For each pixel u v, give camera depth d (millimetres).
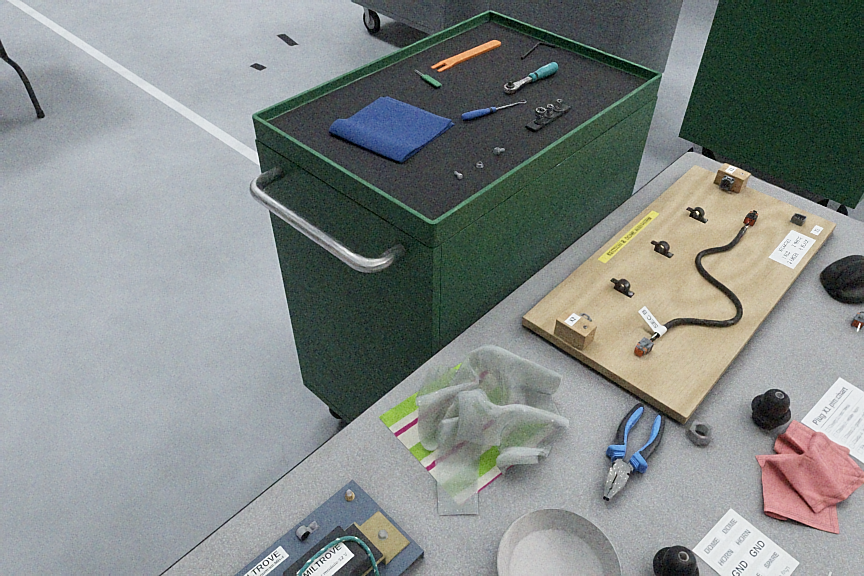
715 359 1067
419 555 842
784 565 854
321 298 1419
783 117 2363
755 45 2307
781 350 1113
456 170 1143
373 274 1210
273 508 903
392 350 1311
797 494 919
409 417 1010
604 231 1332
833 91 2210
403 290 1164
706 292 1176
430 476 940
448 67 1409
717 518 900
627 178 1498
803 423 1010
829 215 1376
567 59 1448
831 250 1297
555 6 2774
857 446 982
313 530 862
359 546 817
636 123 1384
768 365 1090
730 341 1094
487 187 1076
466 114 1247
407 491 923
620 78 1388
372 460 957
